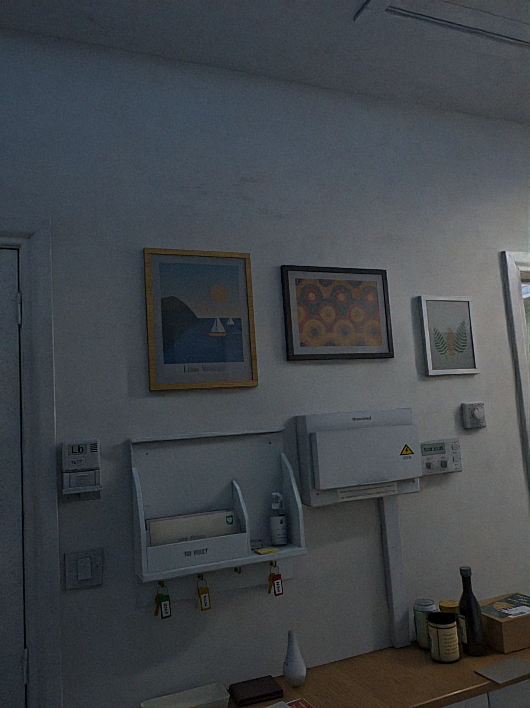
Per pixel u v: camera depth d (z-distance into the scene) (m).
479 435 1.869
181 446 1.473
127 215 1.512
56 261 1.426
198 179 1.605
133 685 1.364
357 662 1.547
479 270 1.966
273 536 1.493
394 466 1.610
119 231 1.498
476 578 1.789
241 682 1.437
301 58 1.664
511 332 1.980
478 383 1.897
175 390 1.499
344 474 1.546
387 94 1.884
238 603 1.488
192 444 1.485
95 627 1.349
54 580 1.313
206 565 1.355
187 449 1.478
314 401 1.653
